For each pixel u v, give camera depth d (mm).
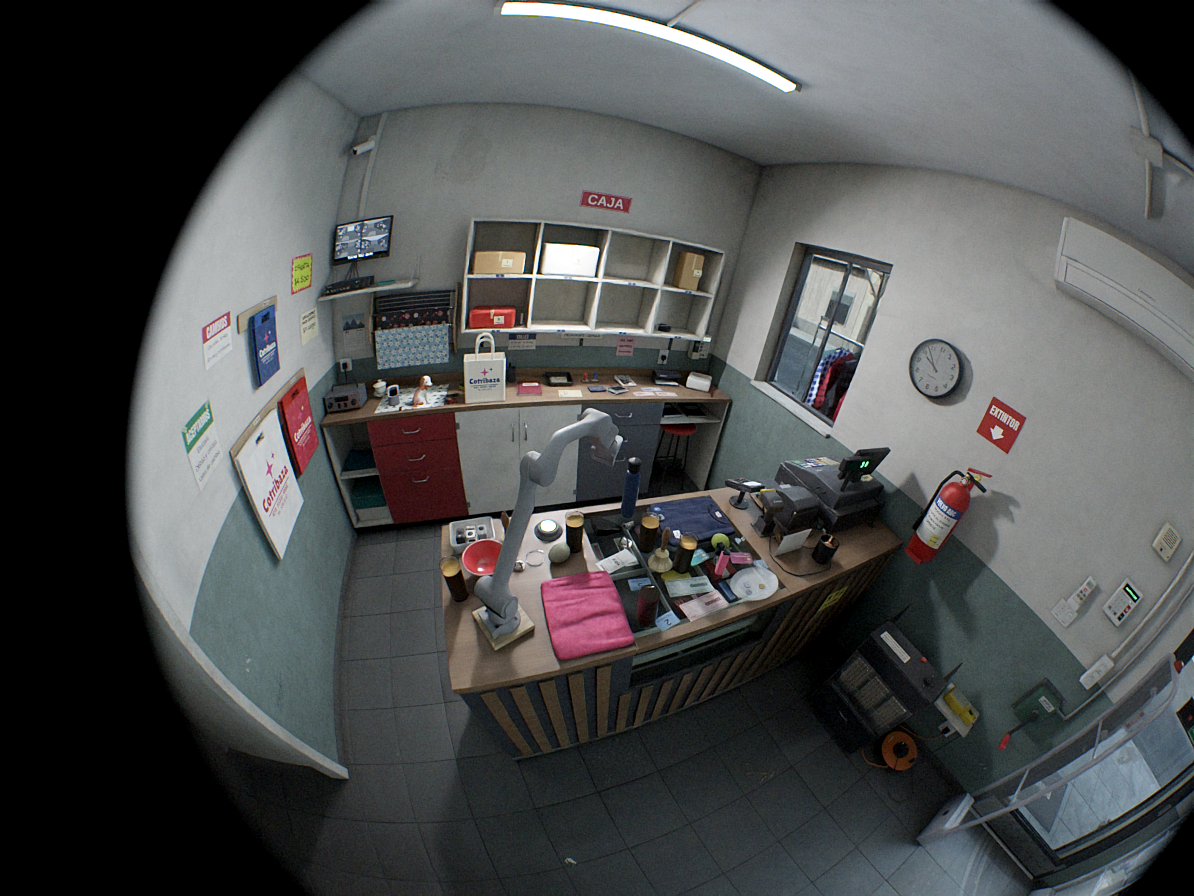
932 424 1520
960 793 1242
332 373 1380
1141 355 609
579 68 825
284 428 863
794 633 1591
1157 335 470
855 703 1501
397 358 1603
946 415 1452
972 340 1277
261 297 484
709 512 1487
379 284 1248
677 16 460
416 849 556
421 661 1341
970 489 1382
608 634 926
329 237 914
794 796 1299
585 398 2193
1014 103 361
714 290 2354
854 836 1103
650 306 2290
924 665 1288
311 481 1147
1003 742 986
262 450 644
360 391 1438
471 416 1833
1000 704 1181
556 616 917
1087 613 875
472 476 2038
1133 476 716
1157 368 552
